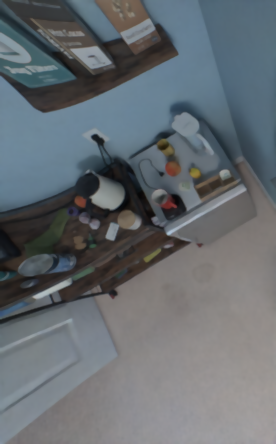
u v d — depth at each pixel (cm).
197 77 114.9
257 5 50.1
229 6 62.9
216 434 174.5
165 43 81.0
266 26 52.1
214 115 147.8
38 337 154.5
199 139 111.9
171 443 174.4
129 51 80.1
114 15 70.1
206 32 95.5
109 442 176.1
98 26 77.6
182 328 190.5
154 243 159.3
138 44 77.6
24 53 70.6
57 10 67.5
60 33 68.7
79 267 117.5
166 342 187.7
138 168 131.7
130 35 74.6
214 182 129.6
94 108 97.0
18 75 73.4
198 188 128.8
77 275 125.6
